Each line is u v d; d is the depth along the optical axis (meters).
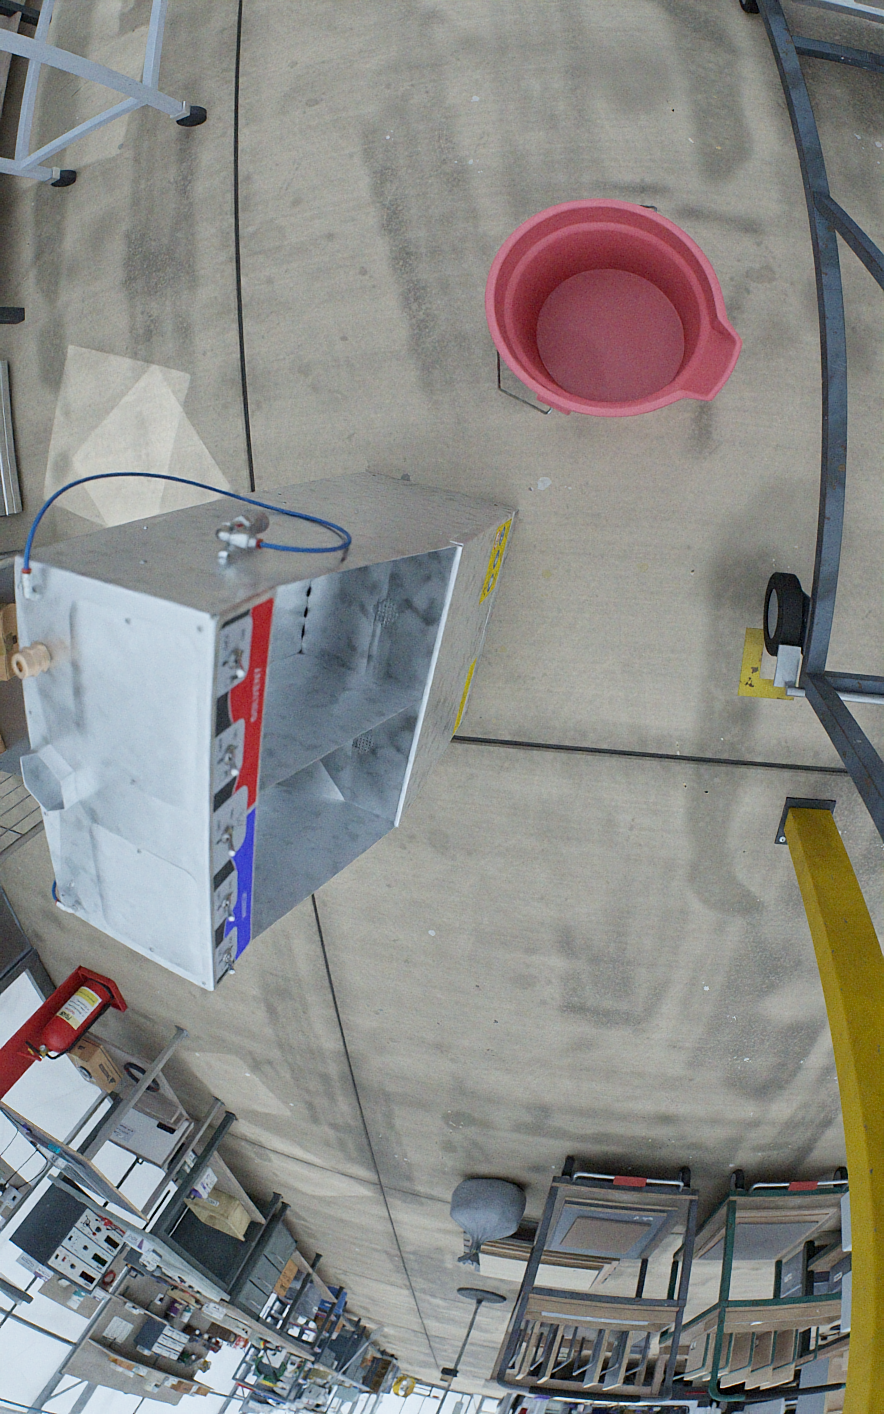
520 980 1.622
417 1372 7.904
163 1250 1.963
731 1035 1.492
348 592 0.865
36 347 1.286
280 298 1.084
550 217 0.659
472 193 0.895
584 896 1.443
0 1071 1.934
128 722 0.504
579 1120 1.845
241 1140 2.818
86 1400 1.774
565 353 0.982
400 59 0.777
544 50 0.702
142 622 0.455
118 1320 2.272
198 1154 2.547
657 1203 1.716
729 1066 1.545
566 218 0.674
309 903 1.743
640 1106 1.728
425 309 1.023
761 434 0.935
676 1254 1.940
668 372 0.940
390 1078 2.034
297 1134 2.530
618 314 0.922
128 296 1.163
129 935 0.651
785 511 0.975
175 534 0.597
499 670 1.281
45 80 0.903
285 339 1.120
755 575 1.041
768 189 0.723
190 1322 2.949
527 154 0.829
